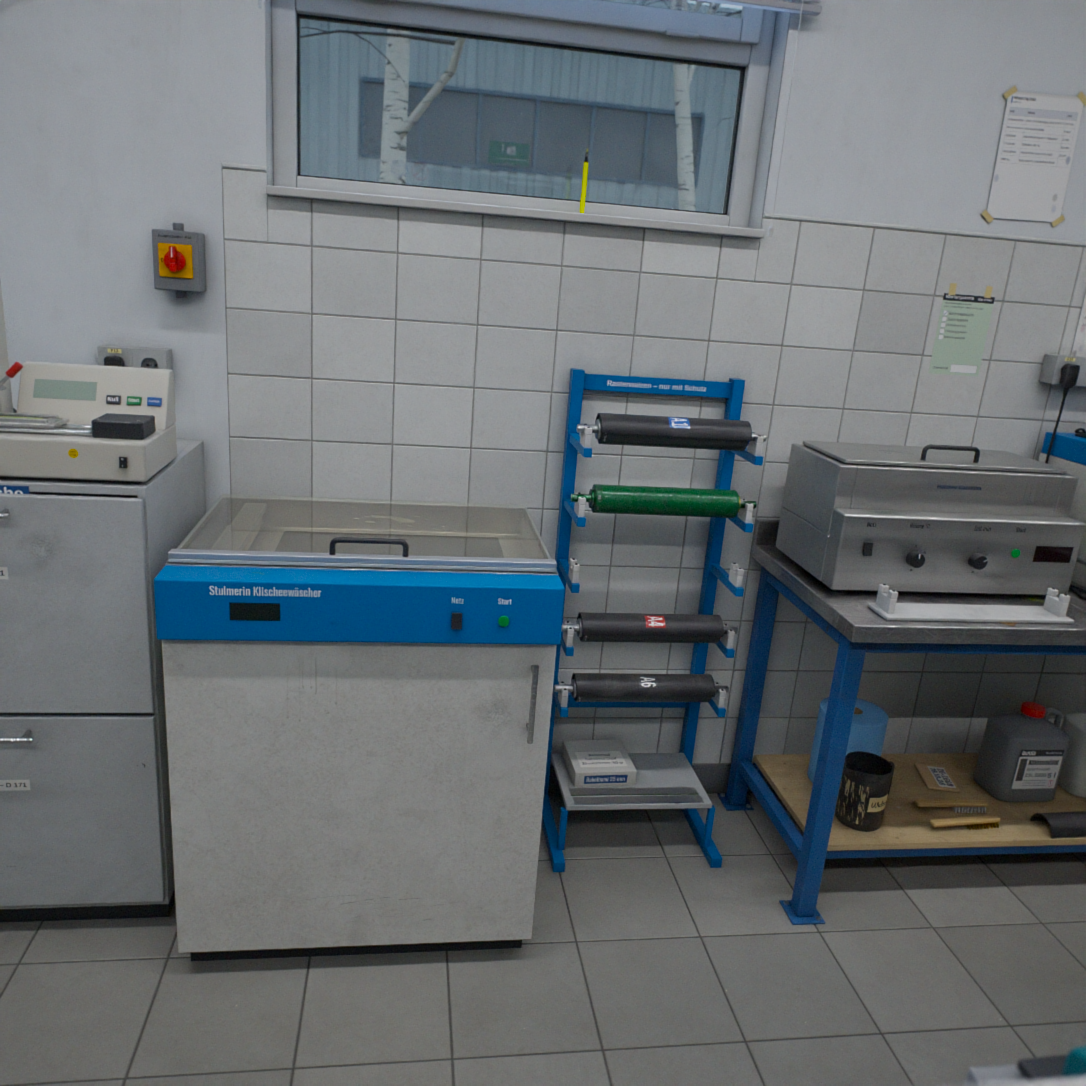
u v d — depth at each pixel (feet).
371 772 5.831
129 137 6.461
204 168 6.588
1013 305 7.778
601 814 8.352
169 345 6.917
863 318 7.624
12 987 5.920
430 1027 5.861
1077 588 7.438
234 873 5.912
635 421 6.836
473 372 7.301
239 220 6.721
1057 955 6.970
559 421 7.521
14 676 5.784
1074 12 7.122
